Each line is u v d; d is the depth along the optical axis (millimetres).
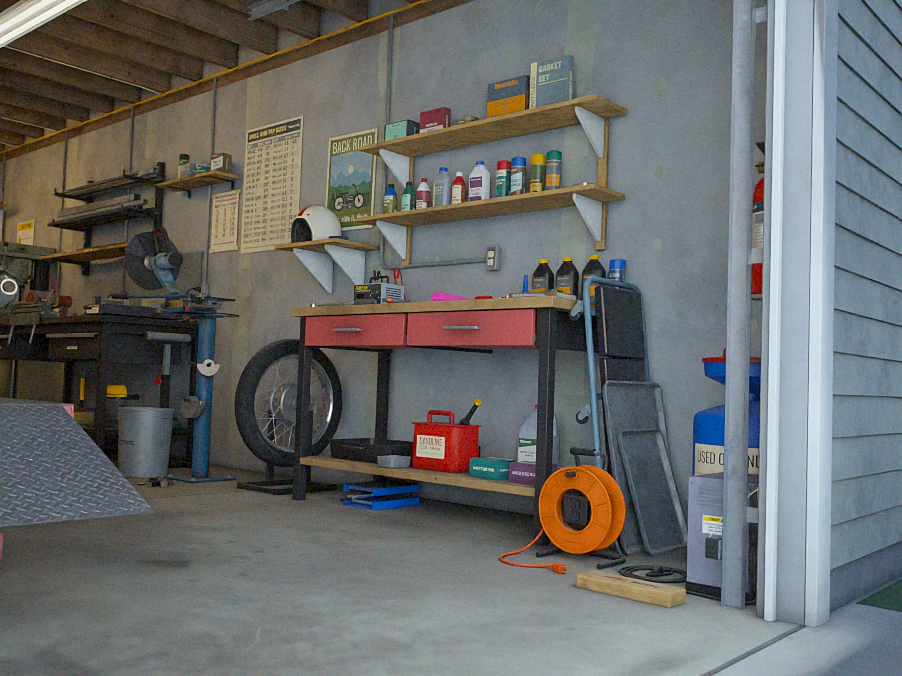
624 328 3289
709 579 2460
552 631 2049
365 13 4790
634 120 3651
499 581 2548
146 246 5509
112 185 6327
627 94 3681
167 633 1926
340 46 4942
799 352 2229
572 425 3759
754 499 2651
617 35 3732
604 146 3708
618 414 3178
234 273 5488
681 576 2705
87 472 2060
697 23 3487
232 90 5630
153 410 4733
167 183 5694
